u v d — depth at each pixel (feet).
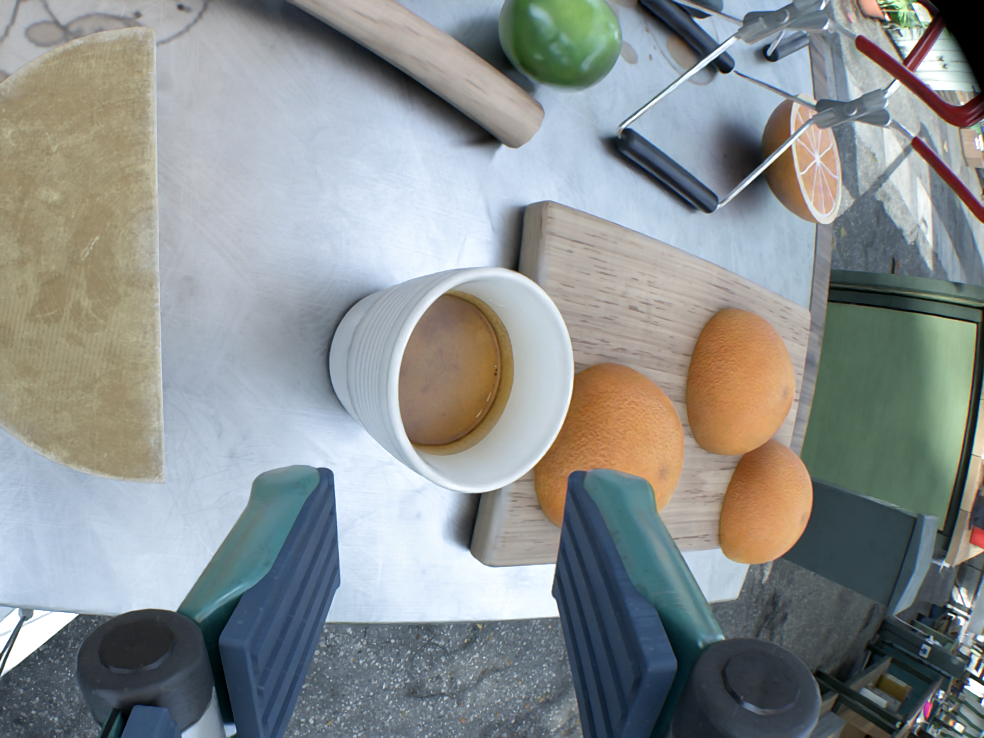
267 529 0.264
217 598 0.222
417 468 0.499
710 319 0.726
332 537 0.316
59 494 0.645
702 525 0.816
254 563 0.240
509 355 0.582
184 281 0.623
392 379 0.475
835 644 7.303
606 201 0.709
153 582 0.691
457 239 0.675
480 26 0.620
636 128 0.696
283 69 0.590
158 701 0.180
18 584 0.657
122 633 0.205
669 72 0.689
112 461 0.549
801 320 0.790
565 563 0.271
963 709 5.744
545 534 0.730
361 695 4.548
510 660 4.842
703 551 0.917
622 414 0.616
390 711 4.663
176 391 0.647
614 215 0.717
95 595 0.680
